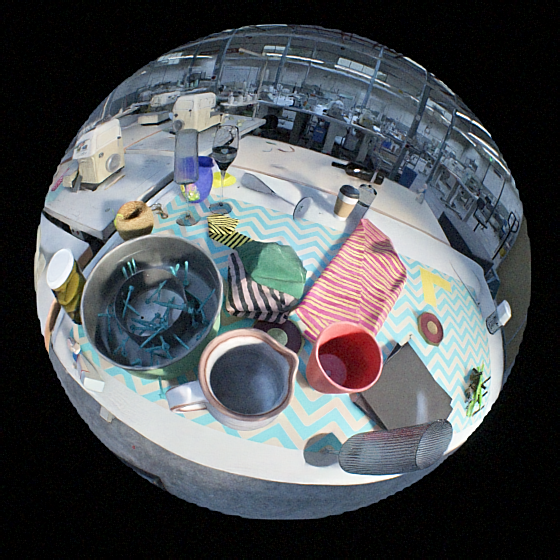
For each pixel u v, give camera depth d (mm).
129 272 380
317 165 1037
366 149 2997
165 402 264
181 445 225
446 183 5923
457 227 1584
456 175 3714
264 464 235
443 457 666
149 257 394
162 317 355
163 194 597
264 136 2759
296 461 245
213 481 611
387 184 1132
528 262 1080
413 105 6647
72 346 218
